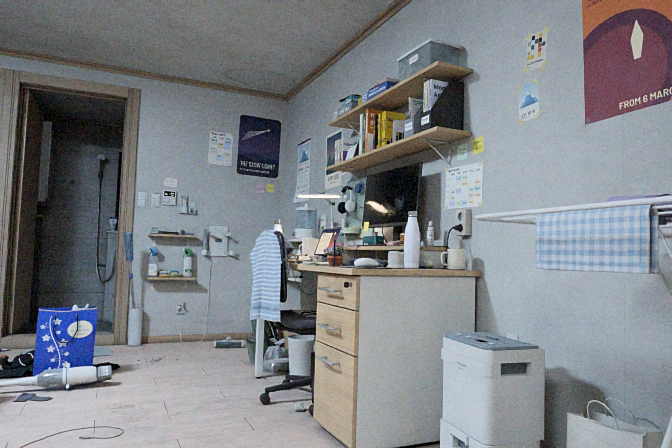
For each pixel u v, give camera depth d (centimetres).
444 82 235.9
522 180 203.7
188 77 438.9
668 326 147.8
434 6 267.3
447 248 225.4
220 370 331.9
